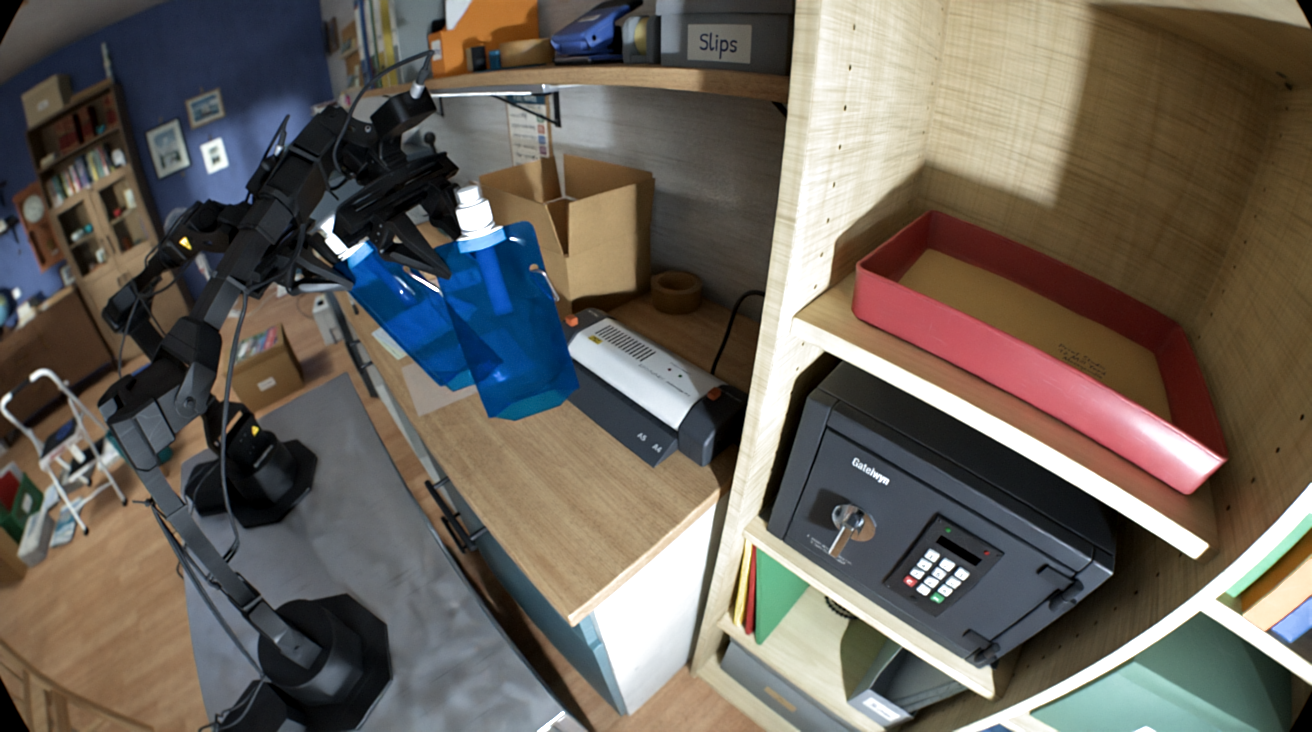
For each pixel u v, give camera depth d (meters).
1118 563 0.306
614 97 0.902
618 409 0.668
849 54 0.275
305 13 2.339
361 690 0.414
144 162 1.895
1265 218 0.184
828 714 0.732
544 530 0.528
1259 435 0.156
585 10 0.828
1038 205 0.437
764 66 0.403
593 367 0.698
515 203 0.768
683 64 0.465
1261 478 0.139
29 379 0.783
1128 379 0.306
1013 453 0.369
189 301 2.520
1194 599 0.164
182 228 0.330
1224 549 0.154
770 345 0.394
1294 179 0.130
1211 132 0.228
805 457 0.479
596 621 0.519
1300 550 0.101
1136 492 0.216
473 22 0.805
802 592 0.849
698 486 0.585
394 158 0.368
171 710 0.676
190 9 1.616
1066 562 0.285
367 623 0.489
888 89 0.348
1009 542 0.326
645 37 0.529
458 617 0.524
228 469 0.581
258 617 0.320
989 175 0.469
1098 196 0.373
